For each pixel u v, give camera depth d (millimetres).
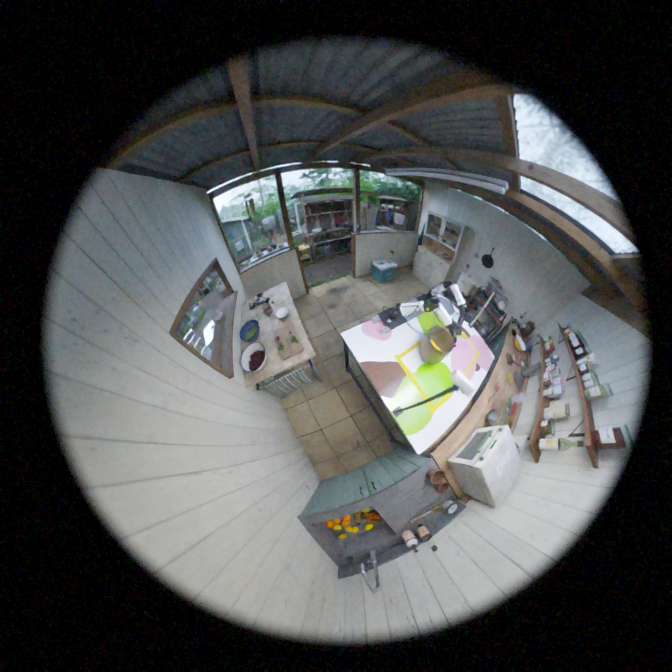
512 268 893
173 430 141
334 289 2751
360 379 1792
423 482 445
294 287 2447
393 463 824
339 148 490
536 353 606
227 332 969
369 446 1318
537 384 393
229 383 734
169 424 136
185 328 2480
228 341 922
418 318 1259
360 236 2179
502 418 530
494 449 255
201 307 3018
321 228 2884
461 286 1894
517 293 979
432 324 1218
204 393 431
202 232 521
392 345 1113
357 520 347
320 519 320
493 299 1441
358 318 2328
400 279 2945
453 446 551
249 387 1015
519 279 844
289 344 1138
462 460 382
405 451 945
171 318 294
